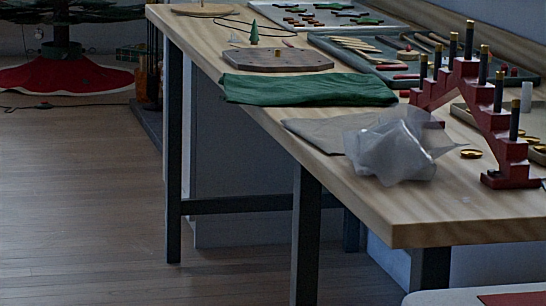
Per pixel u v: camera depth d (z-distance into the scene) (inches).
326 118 88.10
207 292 141.04
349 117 88.44
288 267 149.92
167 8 140.97
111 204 172.59
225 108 151.77
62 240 157.08
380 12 143.03
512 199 70.86
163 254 153.11
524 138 83.98
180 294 140.19
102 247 154.95
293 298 94.16
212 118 151.68
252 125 153.23
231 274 146.98
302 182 91.24
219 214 155.15
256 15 137.77
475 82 78.31
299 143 82.57
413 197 70.65
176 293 140.45
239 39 121.75
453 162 78.48
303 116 89.82
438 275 68.46
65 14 251.82
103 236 159.11
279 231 157.83
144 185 182.20
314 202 91.90
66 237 158.27
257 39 118.72
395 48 117.72
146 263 149.77
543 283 64.32
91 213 168.34
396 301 140.11
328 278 146.65
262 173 155.20
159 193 178.47
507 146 72.51
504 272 117.99
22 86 243.41
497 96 74.77
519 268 114.82
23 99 236.17
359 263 152.08
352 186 72.46
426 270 68.19
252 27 118.65
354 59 108.23
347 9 143.50
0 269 146.25
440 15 128.03
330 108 92.68
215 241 155.96
